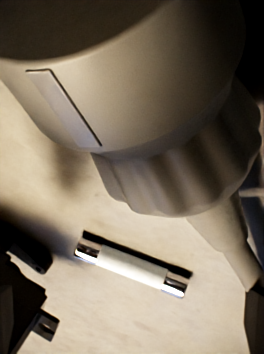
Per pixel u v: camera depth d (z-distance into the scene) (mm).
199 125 106
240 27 102
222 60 98
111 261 189
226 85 105
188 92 96
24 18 96
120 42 86
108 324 232
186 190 115
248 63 127
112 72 89
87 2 92
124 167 113
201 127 107
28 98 98
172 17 88
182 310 207
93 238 193
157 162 111
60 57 88
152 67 91
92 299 222
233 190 121
